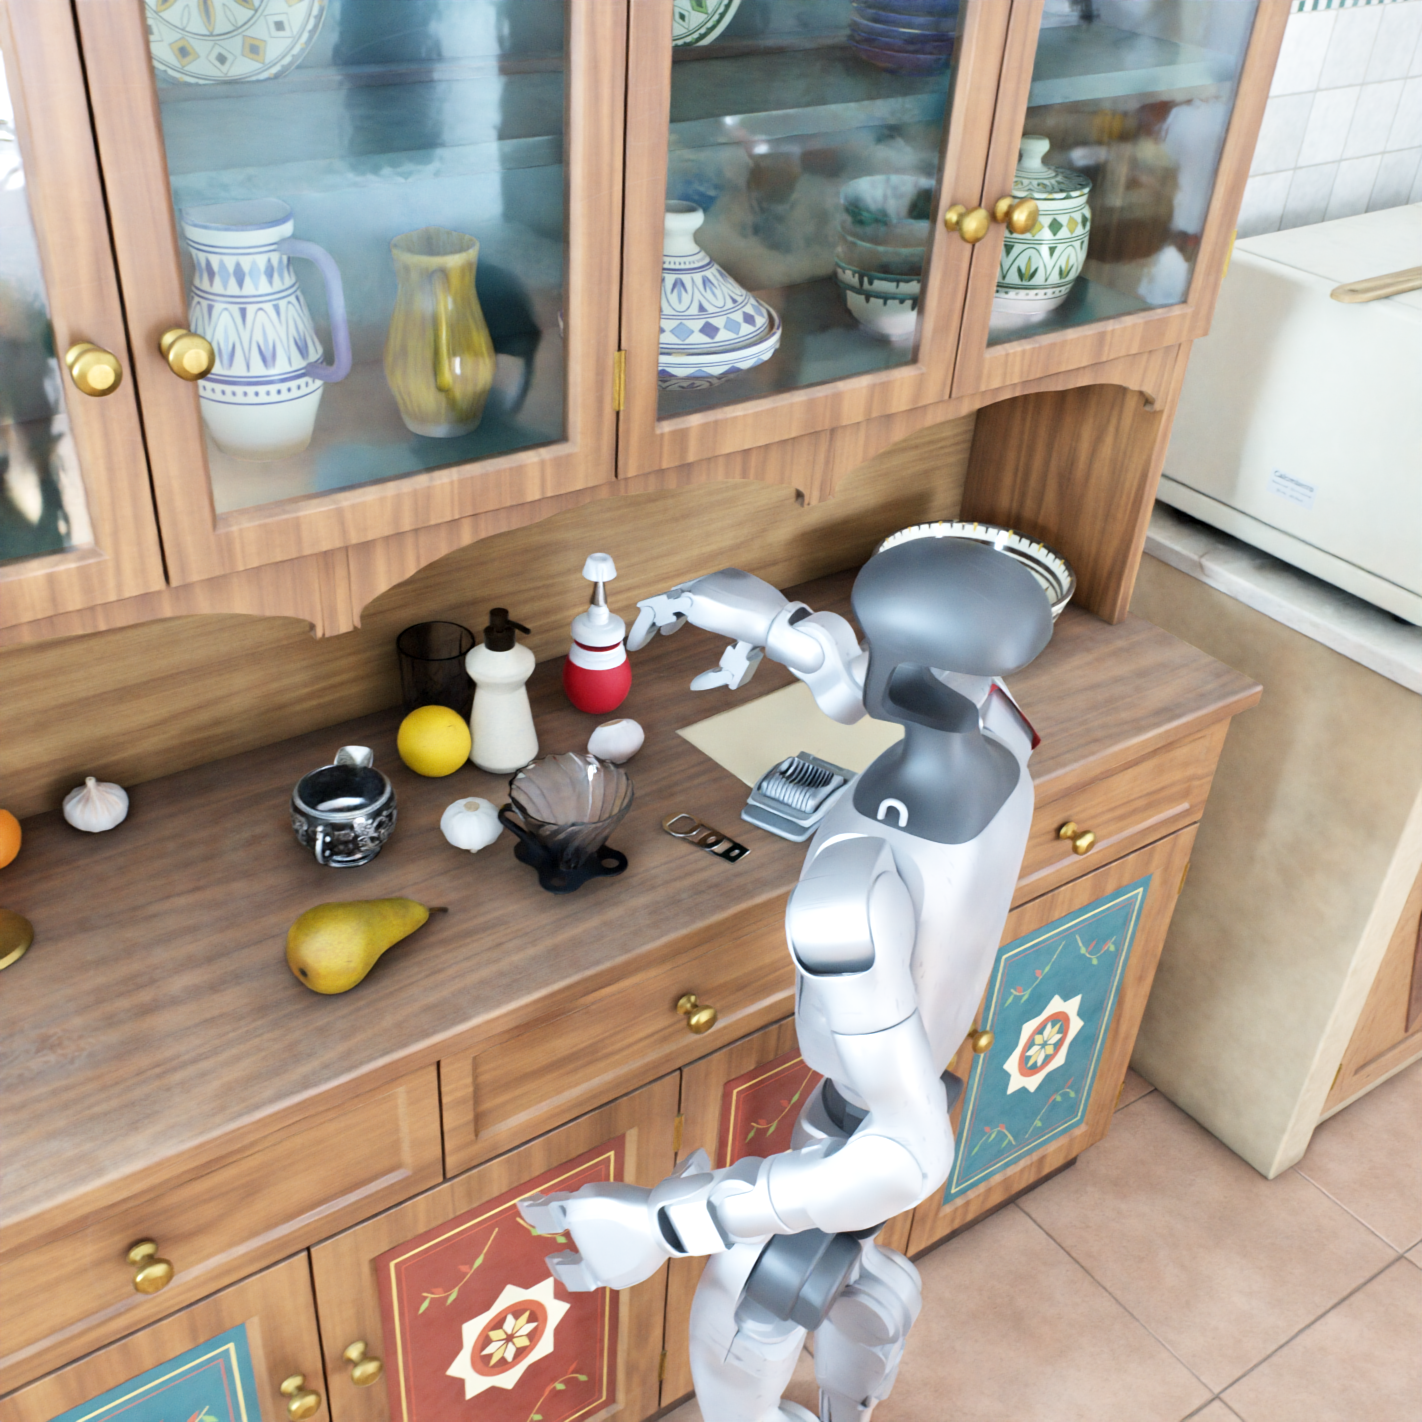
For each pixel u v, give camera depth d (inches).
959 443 79.16
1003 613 41.75
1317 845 81.72
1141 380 67.28
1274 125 81.82
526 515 51.48
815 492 58.94
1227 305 78.49
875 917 42.20
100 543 42.55
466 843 56.77
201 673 59.96
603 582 63.91
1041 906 71.42
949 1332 82.13
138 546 43.10
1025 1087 80.48
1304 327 75.37
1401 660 74.16
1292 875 83.64
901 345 62.14
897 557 43.30
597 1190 50.72
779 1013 63.04
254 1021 50.51
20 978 51.59
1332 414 75.50
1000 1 51.40
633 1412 72.41
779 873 58.28
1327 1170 92.80
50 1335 48.25
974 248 56.32
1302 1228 89.15
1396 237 81.48
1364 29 82.22
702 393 52.79
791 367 54.36
